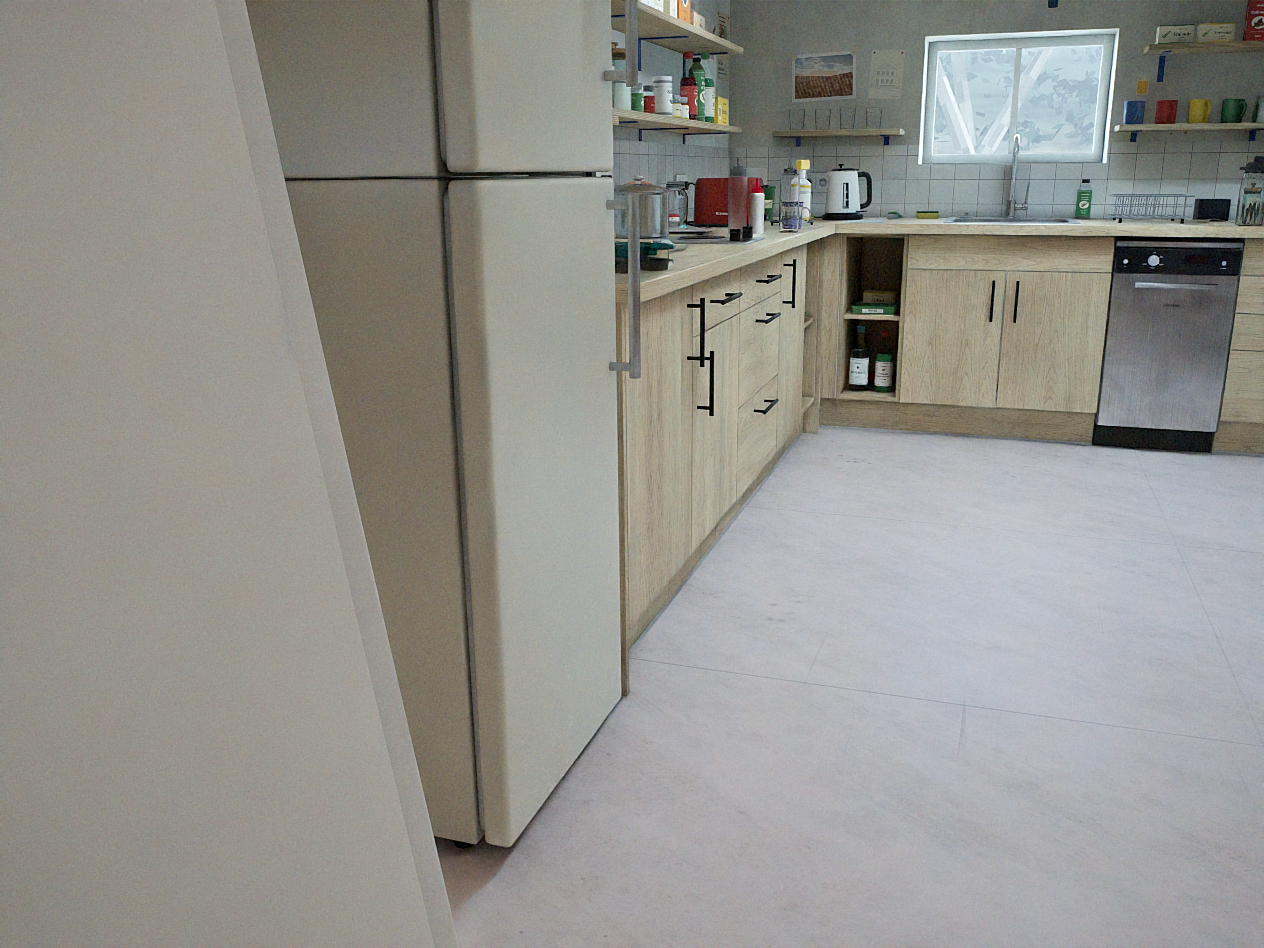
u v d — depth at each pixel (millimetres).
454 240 1490
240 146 236
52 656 181
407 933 273
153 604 203
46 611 181
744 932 1612
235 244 232
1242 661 2473
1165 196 4178
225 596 221
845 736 2170
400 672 1725
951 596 2876
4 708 172
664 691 2368
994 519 3504
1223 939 1578
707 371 2785
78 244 193
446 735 1728
